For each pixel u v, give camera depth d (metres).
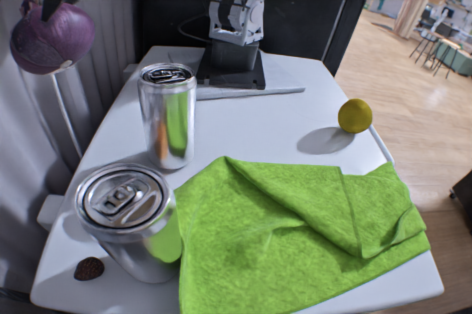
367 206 0.312
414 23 4.199
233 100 0.474
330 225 0.283
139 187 0.147
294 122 0.446
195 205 0.278
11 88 0.272
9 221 0.279
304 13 0.687
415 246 0.282
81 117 0.506
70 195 0.283
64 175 0.443
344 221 0.289
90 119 0.535
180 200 0.273
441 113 2.385
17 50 0.162
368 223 0.297
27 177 0.325
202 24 0.713
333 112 0.489
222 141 0.388
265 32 0.741
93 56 0.526
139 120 0.401
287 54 0.805
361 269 0.256
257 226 0.280
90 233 0.126
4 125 0.267
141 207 0.138
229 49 0.478
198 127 0.405
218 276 0.238
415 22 4.178
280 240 0.276
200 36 0.745
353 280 0.245
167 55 0.598
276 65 0.584
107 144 0.354
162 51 0.615
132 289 0.216
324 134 0.432
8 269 0.257
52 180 0.419
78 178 0.303
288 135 0.417
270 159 0.372
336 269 0.255
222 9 0.408
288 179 0.334
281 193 0.308
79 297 0.199
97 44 0.516
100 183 0.145
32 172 0.335
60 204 0.284
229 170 0.333
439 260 1.109
